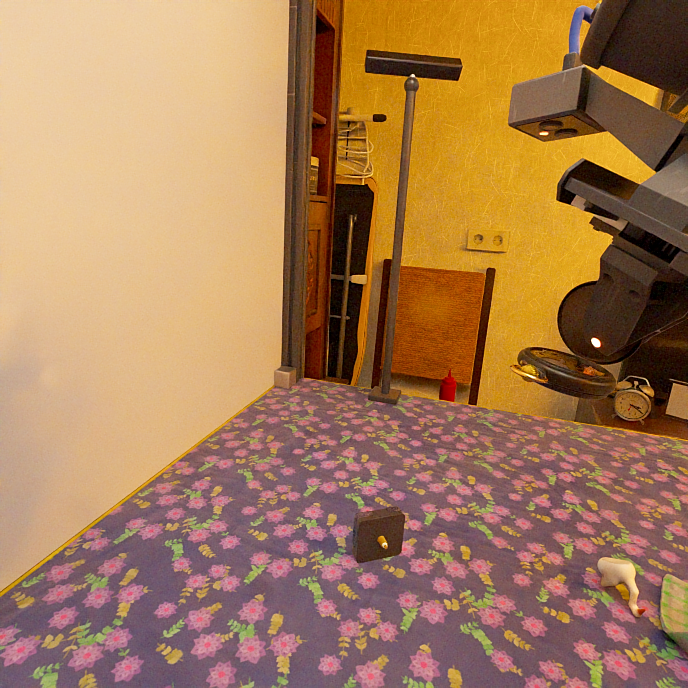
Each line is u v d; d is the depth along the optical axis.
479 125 1.712
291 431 0.824
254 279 0.880
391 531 0.527
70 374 0.505
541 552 0.559
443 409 0.957
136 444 0.623
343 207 1.900
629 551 0.570
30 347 0.456
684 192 0.182
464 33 1.657
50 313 0.472
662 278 0.202
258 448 0.760
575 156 1.645
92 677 0.383
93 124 0.491
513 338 1.854
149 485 0.645
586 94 0.243
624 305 0.221
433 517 0.612
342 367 2.043
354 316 1.980
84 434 0.535
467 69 1.681
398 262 0.915
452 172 1.777
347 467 0.719
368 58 0.805
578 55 0.264
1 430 0.438
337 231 1.928
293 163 0.942
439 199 1.814
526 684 0.399
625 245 0.210
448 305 1.820
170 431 0.691
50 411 0.487
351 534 0.571
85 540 0.535
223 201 0.745
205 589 0.477
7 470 0.449
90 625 0.430
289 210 0.962
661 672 0.417
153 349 0.630
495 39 1.633
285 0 0.853
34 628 0.423
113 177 0.526
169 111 0.599
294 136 0.930
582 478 0.727
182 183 0.643
